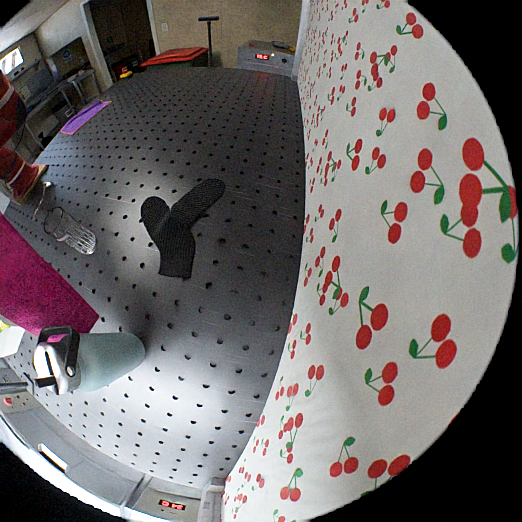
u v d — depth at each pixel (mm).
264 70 957
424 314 61
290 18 770
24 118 314
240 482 111
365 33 92
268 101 674
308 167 468
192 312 352
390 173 129
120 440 204
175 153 534
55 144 662
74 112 1864
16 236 139
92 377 146
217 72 863
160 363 308
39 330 146
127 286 375
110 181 503
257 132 569
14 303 109
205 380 293
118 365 201
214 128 582
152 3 715
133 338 299
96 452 257
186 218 426
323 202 322
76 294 218
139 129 609
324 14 210
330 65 278
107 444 188
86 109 750
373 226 155
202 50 1108
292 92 735
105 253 407
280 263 388
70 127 708
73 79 1348
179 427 241
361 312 140
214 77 819
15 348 259
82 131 668
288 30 910
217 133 569
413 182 94
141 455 187
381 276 126
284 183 475
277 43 915
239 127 582
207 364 308
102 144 592
